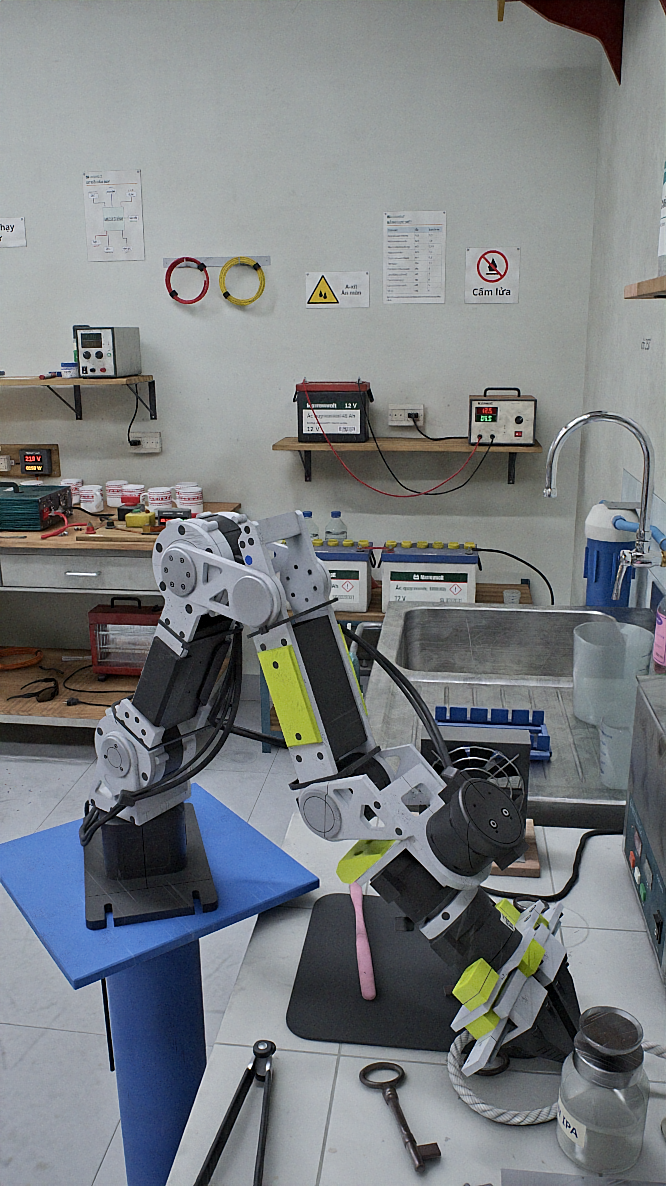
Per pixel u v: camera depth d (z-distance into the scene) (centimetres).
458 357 313.5
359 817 73.4
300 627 75.9
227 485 337.0
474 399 293.4
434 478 325.9
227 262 312.2
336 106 297.0
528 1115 68.4
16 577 286.0
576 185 293.7
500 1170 61.6
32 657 349.4
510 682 152.7
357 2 287.7
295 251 311.3
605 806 112.7
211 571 78.0
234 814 108.7
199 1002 102.2
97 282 323.2
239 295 317.8
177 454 336.4
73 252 321.5
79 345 299.6
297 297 315.4
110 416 335.9
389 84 293.1
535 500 323.1
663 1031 77.8
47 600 359.6
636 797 95.6
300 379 322.9
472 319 309.5
